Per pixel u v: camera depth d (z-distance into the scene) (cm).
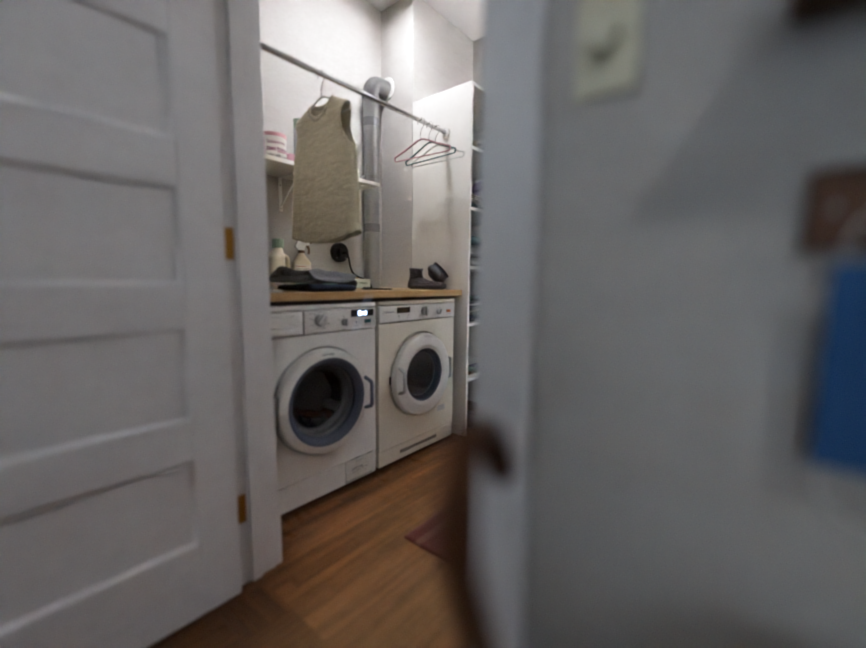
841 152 33.9
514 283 52.8
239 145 111.8
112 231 90.5
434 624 110.9
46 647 86.7
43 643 86.3
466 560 22.1
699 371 41.7
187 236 101.2
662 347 43.7
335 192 165.5
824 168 33.5
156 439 99.6
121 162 89.9
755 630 40.4
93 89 86.1
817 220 34.0
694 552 43.3
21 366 81.1
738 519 40.6
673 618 45.2
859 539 35.1
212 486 110.9
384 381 195.5
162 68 95.2
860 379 31.5
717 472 41.4
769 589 39.4
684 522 43.7
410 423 212.9
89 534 91.7
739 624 41.2
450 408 239.7
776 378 37.8
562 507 52.7
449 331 232.8
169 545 104.8
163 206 97.7
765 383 38.3
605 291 47.1
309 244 225.3
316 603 117.7
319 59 229.8
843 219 33.0
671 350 43.2
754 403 39.0
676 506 44.1
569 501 52.0
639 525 46.7
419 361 250.4
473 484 23.2
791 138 35.8
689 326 41.9
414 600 119.1
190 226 101.6
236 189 112.2
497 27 51.4
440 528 22.3
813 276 35.6
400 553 139.6
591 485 50.0
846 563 35.7
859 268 31.1
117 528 95.7
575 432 50.8
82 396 88.8
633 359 45.7
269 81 208.7
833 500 35.9
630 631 48.4
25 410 82.0
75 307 85.9
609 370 47.5
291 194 223.2
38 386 83.2
